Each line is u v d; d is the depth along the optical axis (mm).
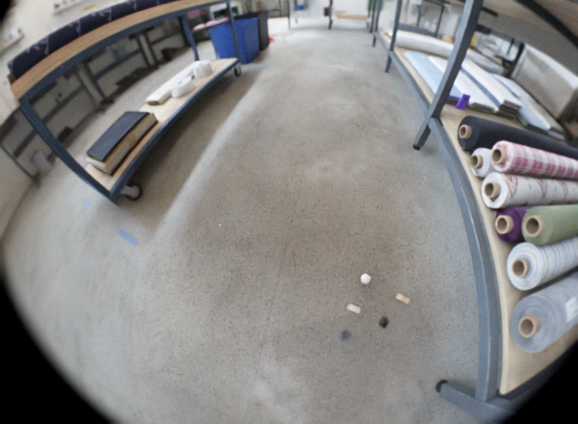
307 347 358
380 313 414
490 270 280
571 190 248
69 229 496
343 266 529
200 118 1124
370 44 2307
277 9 5177
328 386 269
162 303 403
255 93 1306
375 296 453
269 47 2220
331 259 548
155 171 813
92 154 547
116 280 412
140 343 279
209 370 280
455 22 3749
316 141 931
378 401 215
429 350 300
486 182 405
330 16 2904
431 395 187
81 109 1363
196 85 1117
